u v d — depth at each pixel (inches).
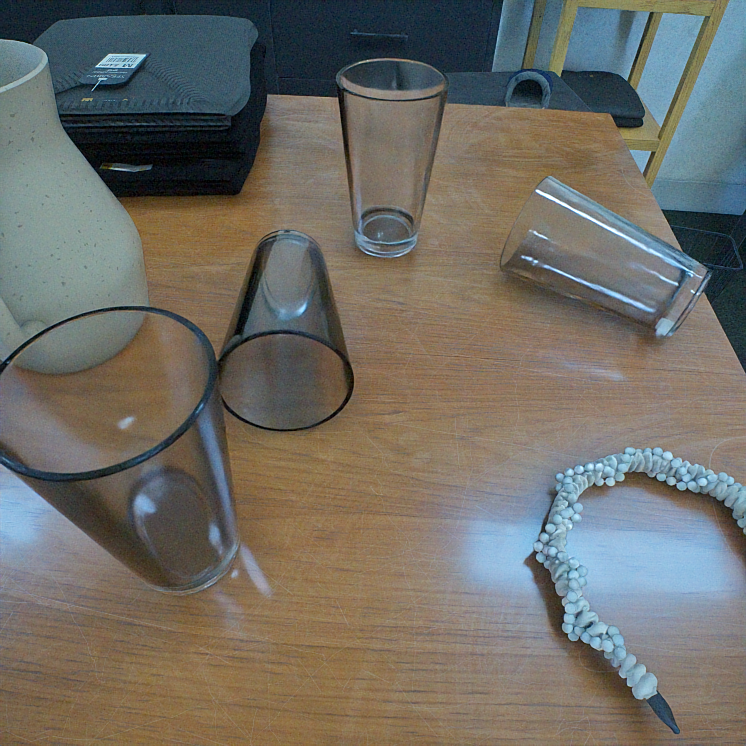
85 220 13.21
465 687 10.91
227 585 12.14
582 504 13.70
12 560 12.35
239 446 14.60
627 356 17.19
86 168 13.50
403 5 55.50
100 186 13.94
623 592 12.25
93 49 23.80
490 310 18.46
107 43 24.42
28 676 10.79
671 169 85.03
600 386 16.33
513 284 19.41
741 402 16.05
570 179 24.48
